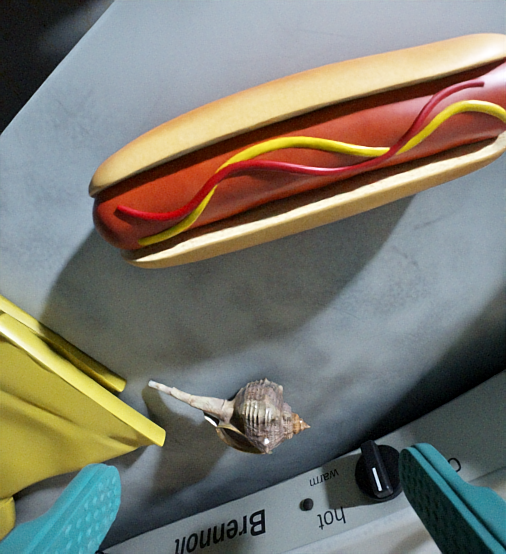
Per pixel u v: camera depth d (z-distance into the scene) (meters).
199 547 0.190
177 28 0.092
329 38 0.096
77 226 0.123
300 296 0.144
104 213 0.091
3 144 0.105
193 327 0.149
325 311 0.149
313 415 0.185
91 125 0.105
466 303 0.152
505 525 0.065
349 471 0.172
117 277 0.135
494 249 0.138
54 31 0.761
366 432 0.198
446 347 0.166
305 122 0.085
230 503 0.203
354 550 0.151
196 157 0.088
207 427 0.186
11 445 0.168
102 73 0.097
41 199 0.116
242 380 0.167
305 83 0.080
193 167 0.088
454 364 0.173
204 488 0.223
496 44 0.075
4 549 0.068
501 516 0.067
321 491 0.172
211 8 0.090
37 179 0.112
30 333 0.138
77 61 0.095
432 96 0.080
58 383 0.143
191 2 0.089
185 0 0.089
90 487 0.087
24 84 0.814
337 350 0.161
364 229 0.130
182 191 0.089
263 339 0.155
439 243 0.135
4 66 0.792
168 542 0.207
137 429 0.161
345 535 0.148
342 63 0.081
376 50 0.098
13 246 0.125
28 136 0.105
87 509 0.081
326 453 0.207
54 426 0.159
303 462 0.211
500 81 0.078
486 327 0.161
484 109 0.080
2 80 0.807
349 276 0.140
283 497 0.184
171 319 0.146
